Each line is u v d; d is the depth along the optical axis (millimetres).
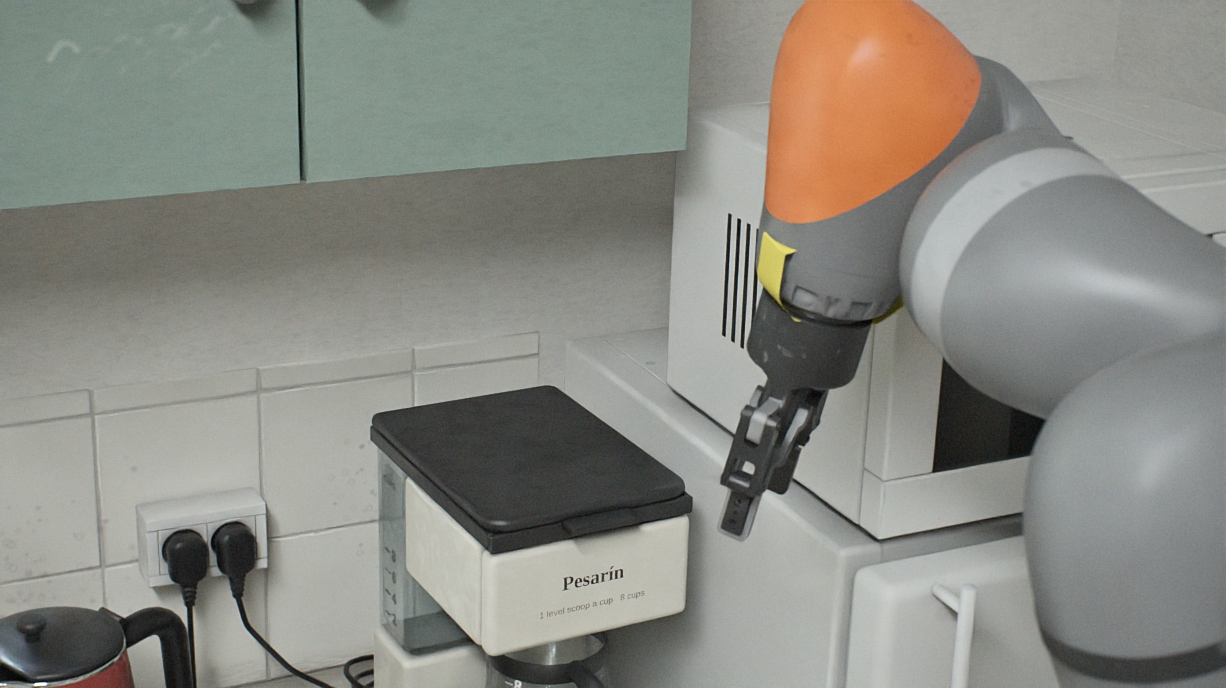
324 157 1406
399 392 1852
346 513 1869
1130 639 820
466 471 1576
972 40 2024
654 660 1781
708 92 1904
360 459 1857
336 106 1398
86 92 1316
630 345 1873
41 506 1730
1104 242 958
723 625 1642
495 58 1441
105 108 1325
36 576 1750
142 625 1573
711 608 1660
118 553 1777
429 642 1732
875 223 1167
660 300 1956
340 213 1773
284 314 1781
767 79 1929
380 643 1746
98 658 1486
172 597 1816
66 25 1296
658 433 1714
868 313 1210
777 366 1236
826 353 1227
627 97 1500
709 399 1660
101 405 1725
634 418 1757
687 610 1704
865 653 1434
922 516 1447
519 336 1891
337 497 1859
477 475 1569
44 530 1739
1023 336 967
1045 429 869
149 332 1729
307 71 1380
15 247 1652
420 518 1613
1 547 1726
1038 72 2076
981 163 1018
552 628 1541
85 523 1754
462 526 1533
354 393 1832
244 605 1852
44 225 1657
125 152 1341
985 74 1177
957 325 995
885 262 1188
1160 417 814
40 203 1326
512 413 1700
